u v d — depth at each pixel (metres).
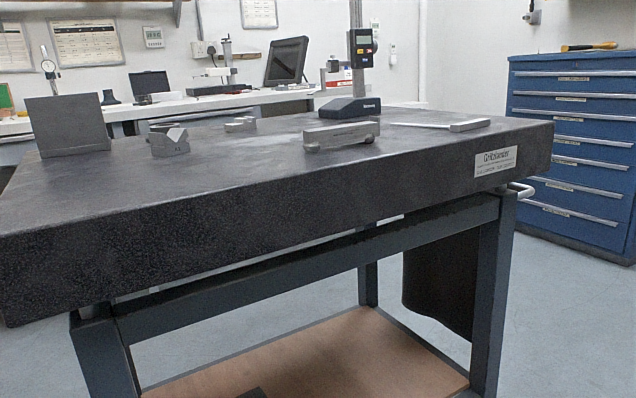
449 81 3.386
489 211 0.825
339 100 1.041
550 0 2.552
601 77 1.877
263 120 1.076
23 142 1.575
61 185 0.564
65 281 0.434
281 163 0.596
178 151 0.710
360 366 1.119
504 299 0.930
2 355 1.688
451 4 3.190
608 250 2.043
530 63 2.167
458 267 1.155
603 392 1.304
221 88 2.307
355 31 0.977
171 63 2.383
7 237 0.397
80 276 0.440
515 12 2.764
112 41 2.200
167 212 0.468
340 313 1.387
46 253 0.418
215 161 0.640
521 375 1.397
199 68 2.467
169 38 2.342
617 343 1.512
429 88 3.396
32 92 2.094
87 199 0.489
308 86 2.247
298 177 0.541
